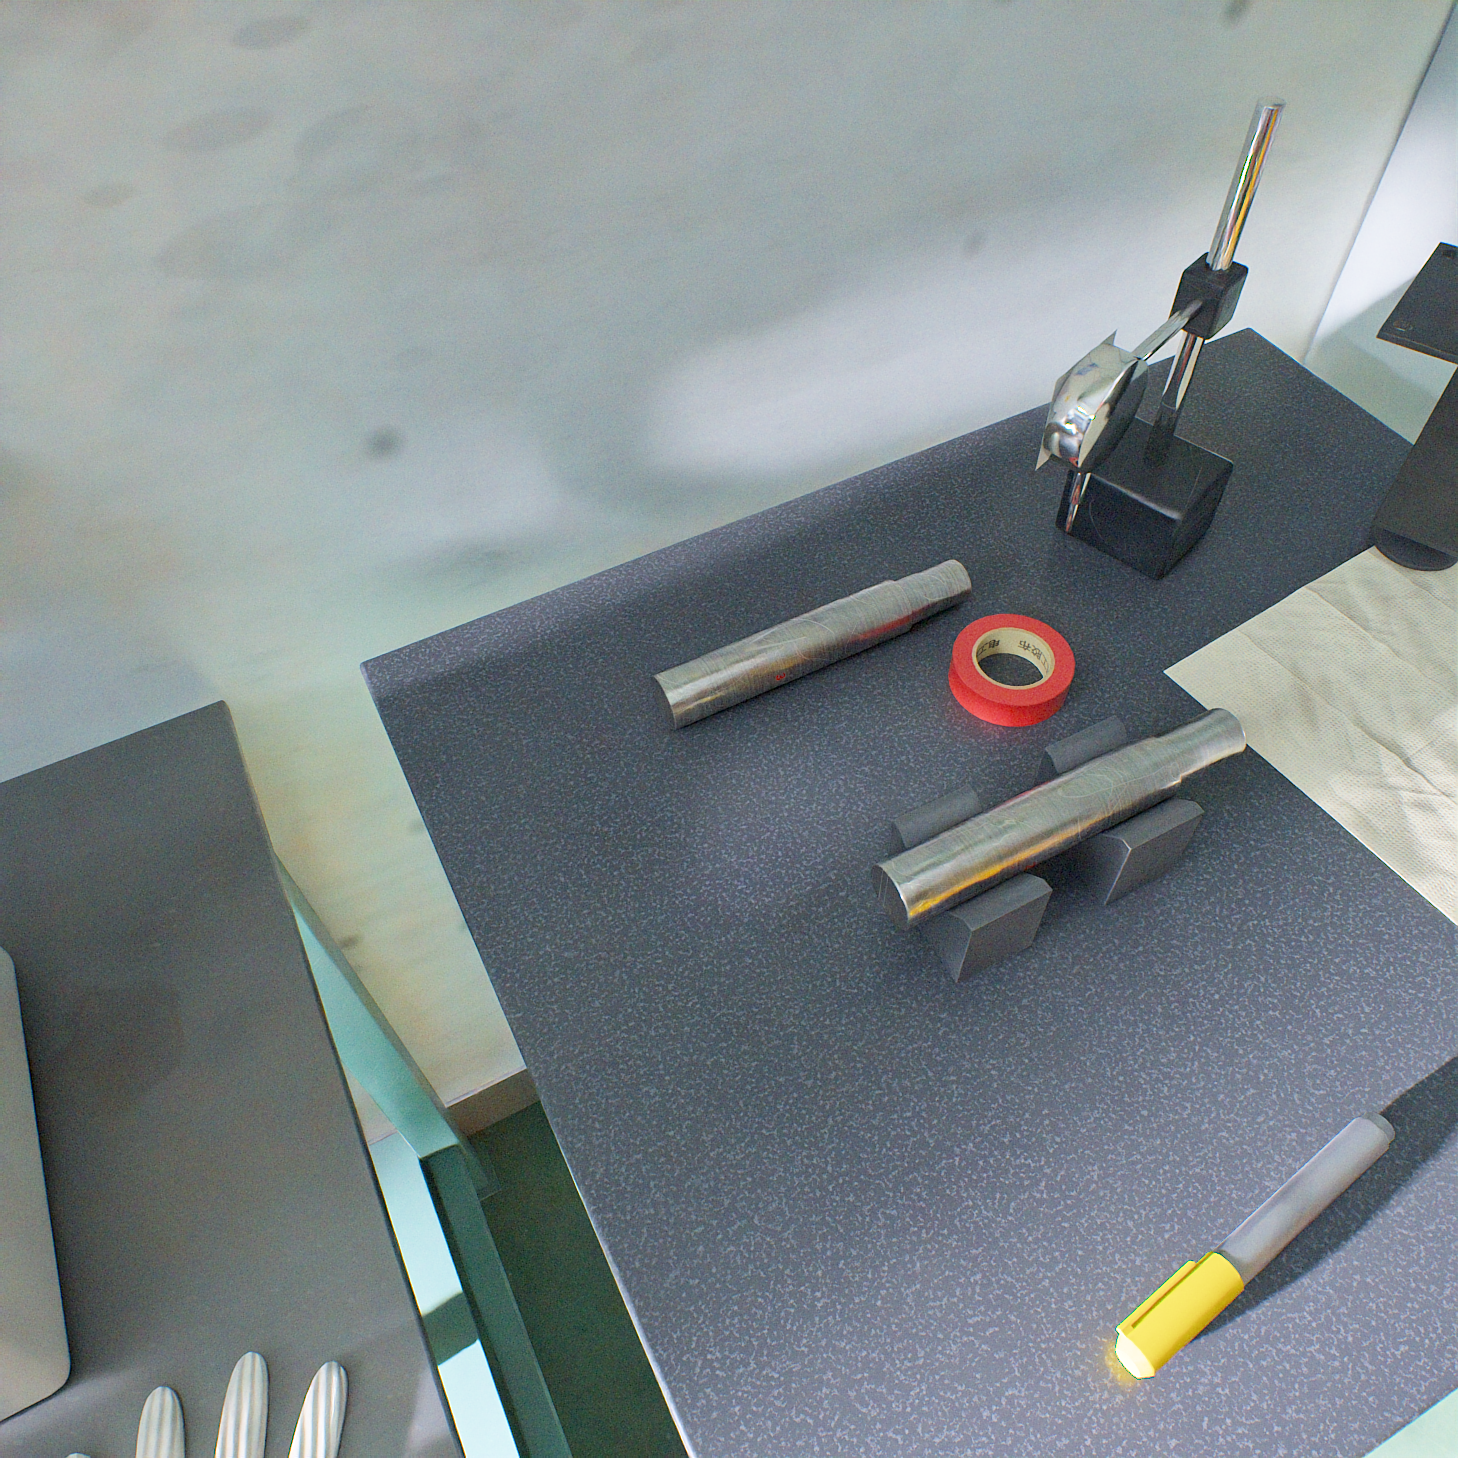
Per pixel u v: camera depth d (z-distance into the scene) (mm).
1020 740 579
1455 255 568
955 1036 486
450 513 683
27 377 518
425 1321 1053
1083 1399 404
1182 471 623
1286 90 758
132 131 469
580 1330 1196
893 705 594
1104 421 511
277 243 527
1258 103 478
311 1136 528
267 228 521
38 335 507
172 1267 495
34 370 517
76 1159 524
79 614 615
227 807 640
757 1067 480
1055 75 663
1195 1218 439
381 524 665
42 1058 554
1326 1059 475
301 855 841
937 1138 460
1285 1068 473
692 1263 435
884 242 691
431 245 562
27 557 578
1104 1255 432
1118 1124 462
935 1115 466
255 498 615
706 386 706
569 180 571
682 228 620
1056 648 591
